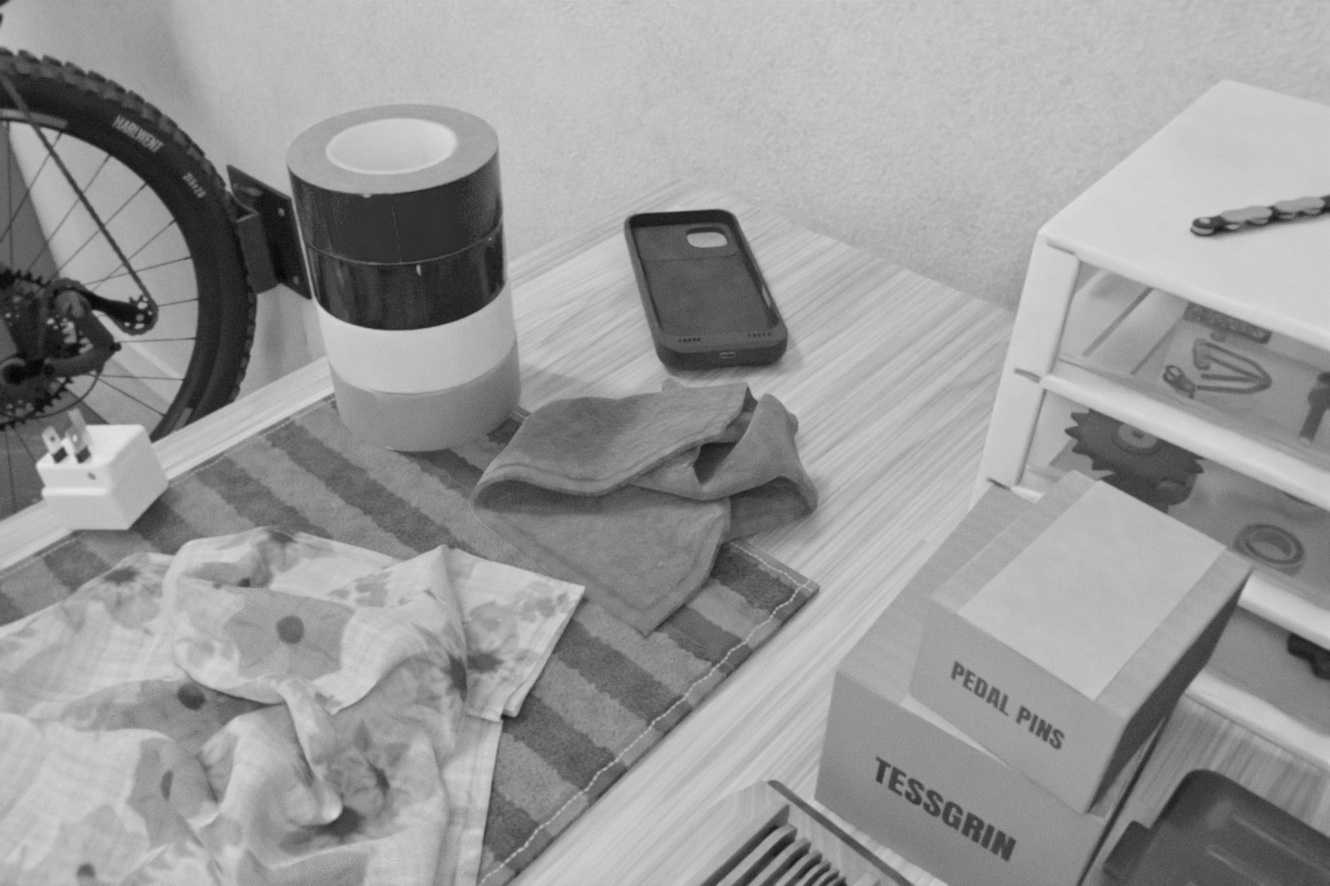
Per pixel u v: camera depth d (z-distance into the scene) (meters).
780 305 0.693
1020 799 0.349
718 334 0.634
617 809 0.419
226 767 0.400
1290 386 0.711
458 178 0.494
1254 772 0.435
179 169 1.398
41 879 0.383
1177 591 0.339
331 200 0.487
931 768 0.369
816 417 0.606
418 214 0.492
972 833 0.373
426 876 0.377
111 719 0.430
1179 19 0.651
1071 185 0.746
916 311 0.690
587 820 0.415
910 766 0.376
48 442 0.501
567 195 1.101
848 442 0.590
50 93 1.244
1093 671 0.314
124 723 0.431
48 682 0.446
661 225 0.753
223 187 1.474
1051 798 0.340
